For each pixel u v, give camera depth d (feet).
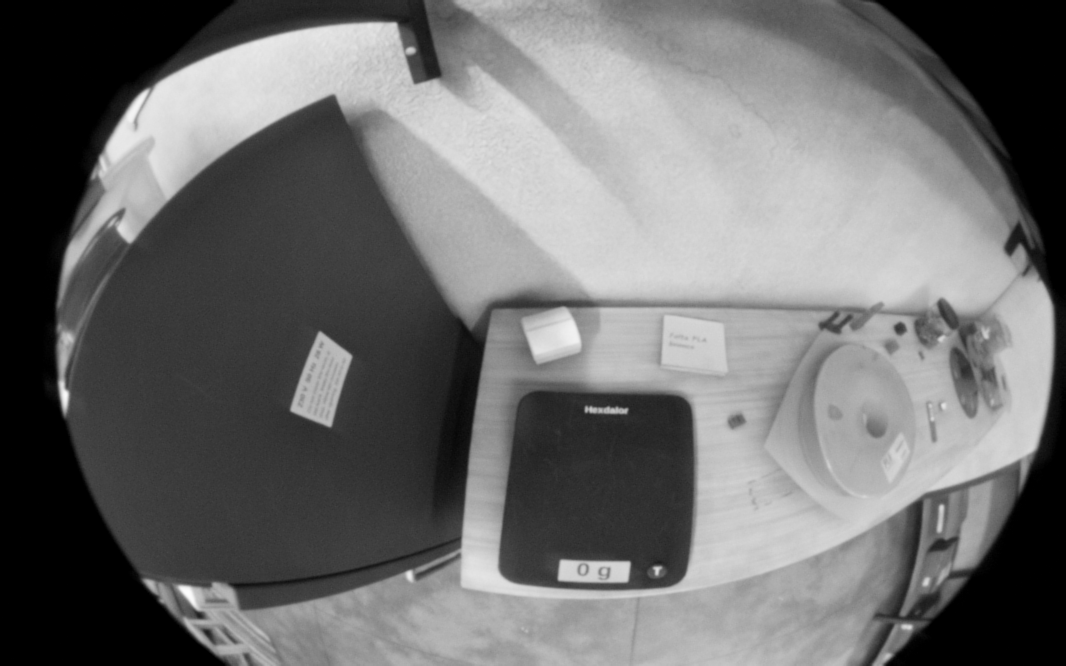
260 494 0.301
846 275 1.009
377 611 2.078
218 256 0.264
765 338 1.097
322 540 0.405
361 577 0.463
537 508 0.777
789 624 1.449
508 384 1.076
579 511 0.764
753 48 0.314
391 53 0.374
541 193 0.843
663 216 0.896
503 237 1.015
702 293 1.255
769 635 1.430
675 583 0.591
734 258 1.037
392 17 0.202
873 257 0.861
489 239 1.024
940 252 0.643
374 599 2.203
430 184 0.796
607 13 0.312
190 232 0.194
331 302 0.576
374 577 0.510
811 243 0.891
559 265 1.145
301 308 0.482
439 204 0.872
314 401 0.507
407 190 0.808
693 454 0.830
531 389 1.060
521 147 0.694
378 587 2.340
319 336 0.537
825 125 0.447
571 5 0.296
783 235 0.887
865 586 1.306
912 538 1.400
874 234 0.747
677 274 1.154
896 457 0.525
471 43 0.391
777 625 1.516
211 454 0.226
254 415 0.342
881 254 0.829
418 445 0.942
